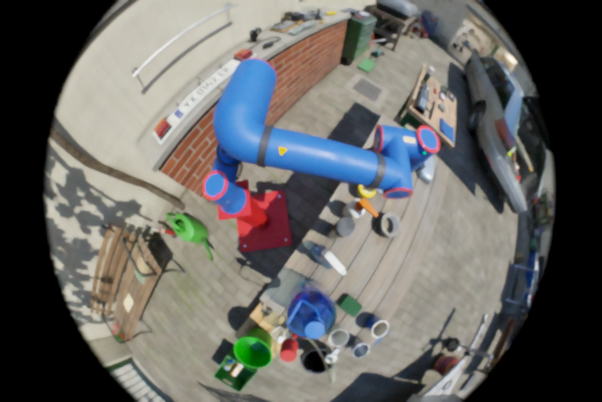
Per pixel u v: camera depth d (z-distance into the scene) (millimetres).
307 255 714
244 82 301
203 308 1271
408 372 978
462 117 2033
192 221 1328
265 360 896
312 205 1575
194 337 1156
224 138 292
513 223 1415
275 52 1073
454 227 1482
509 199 1185
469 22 2747
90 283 552
